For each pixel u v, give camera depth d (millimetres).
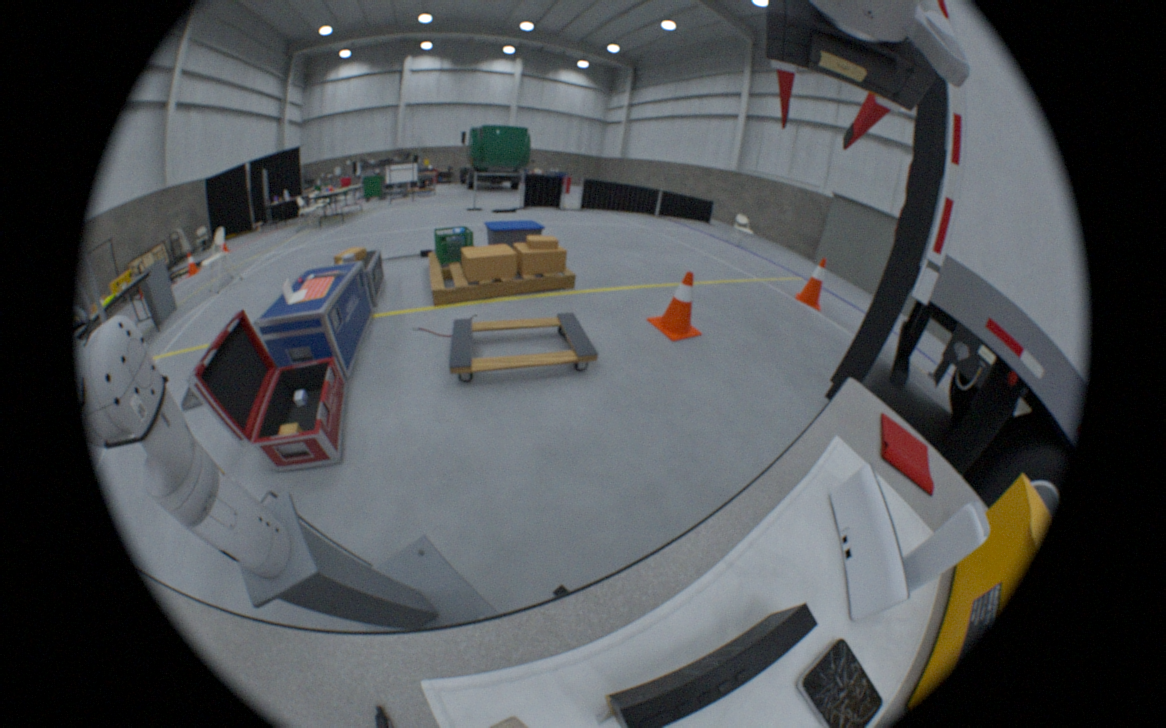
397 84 10760
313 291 1127
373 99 10554
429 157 14280
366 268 1756
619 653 119
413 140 13290
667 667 104
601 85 16150
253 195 4416
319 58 6847
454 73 11971
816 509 225
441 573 586
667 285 2962
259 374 752
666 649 120
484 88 13386
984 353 365
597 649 123
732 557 193
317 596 156
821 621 104
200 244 3325
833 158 6407
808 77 5788
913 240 687
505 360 1403
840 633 81
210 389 408
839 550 169
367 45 8140
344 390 1099
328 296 1108
